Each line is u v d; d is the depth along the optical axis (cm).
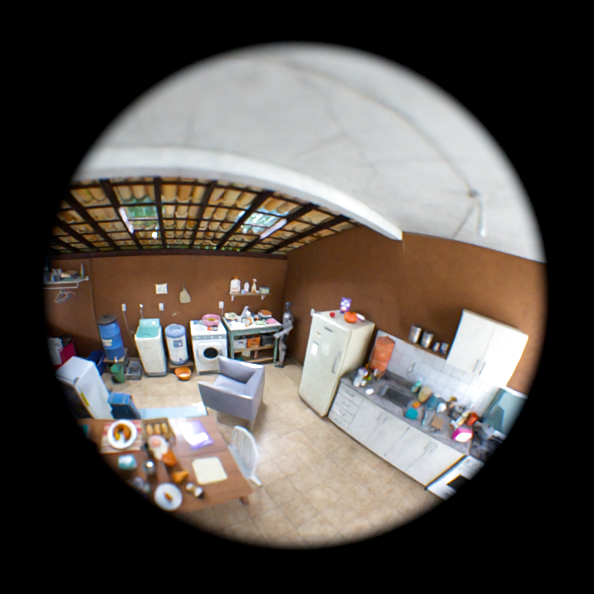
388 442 133.8
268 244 331.6
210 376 279.6
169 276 258.6
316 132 49.7
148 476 41.7
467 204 57.4
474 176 33.9
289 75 20.0
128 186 85.5
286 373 337.2
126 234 169.3
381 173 72.6
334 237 284.7
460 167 34.9
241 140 57.4
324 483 112.2
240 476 71.8
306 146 62.6
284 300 406.9
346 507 77.6
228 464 79.7
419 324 175.3
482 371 83.3
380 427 147.9
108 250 189.6
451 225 100.3
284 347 367.8
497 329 76.4
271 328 342.3
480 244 100.9
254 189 148.7
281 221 226.7
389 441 133.2
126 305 213.0
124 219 117.0
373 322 231.2
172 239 241.5
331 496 93.7
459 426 89.1
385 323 215.7
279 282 392.7
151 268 233.7
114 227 136.6
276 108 35.5
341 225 262.4
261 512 70.8
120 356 185.2
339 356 199.6
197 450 82.7
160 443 58.0
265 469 127.6
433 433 94.0
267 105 33.7
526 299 60.7
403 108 23.1
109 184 63.0
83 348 149.5
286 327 342.9
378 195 105.9
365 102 26.4
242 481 67.8
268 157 76.9
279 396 268.7
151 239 208.1
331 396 215.3
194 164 61.4
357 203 131.2
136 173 49.2
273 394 271.4
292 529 55.5
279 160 80.4
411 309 185.1
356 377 201.5
